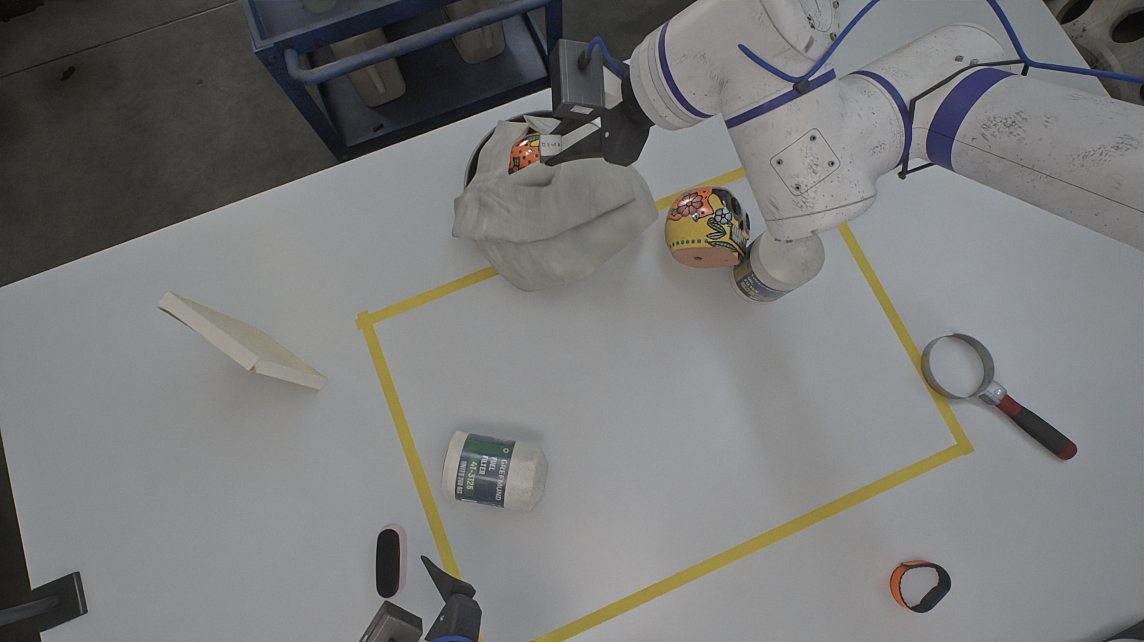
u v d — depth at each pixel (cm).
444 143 99.6
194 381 89.9
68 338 91.2
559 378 90.5
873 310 93.5
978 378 91.2
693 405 89.8
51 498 85.7
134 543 84.4
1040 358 92.0
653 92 55.9
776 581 84.1
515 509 80.9
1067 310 93.9
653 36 55.5
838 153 49.9
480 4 120.6
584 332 92.2
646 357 91.4
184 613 82.3
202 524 85.1
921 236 96.5
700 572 84.2
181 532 84.8
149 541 84.5
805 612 83.2
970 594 83.9
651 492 86.7
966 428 89.4
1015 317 93.5
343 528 85.2
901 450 88.5
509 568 84.1
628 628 82.5
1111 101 41.8
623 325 92.6
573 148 70.1
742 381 90.7
